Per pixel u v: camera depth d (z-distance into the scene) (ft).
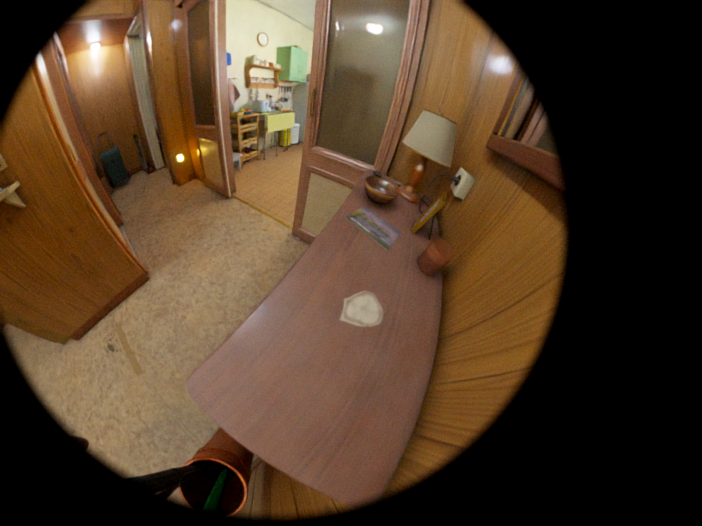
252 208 5.746
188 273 3.861
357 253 1.225
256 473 0.861
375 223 1.478
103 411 1.163
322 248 1.255
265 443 0.394
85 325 2.149
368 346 0.739
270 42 5.832
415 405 0.434
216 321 3.099
